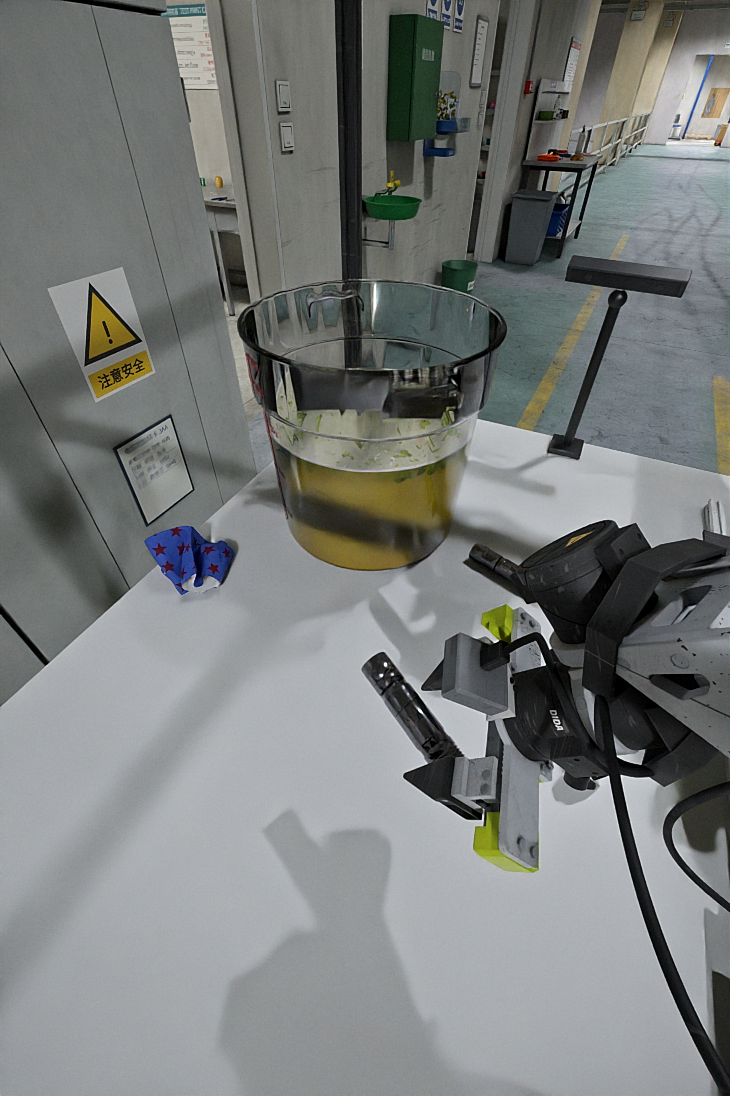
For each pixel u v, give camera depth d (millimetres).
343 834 437
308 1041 341
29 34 624
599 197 8760
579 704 252
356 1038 342
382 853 426
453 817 448
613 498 810
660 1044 342
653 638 193
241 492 811
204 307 1032
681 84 18126
